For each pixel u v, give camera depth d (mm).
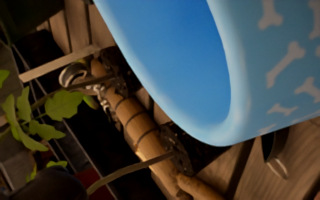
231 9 248
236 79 265
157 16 386
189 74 375
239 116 282
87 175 947
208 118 340
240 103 274
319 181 442
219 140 316
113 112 782
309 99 290
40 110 1158
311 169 431
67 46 906
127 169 508
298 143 429
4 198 133
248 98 271
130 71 554
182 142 500
